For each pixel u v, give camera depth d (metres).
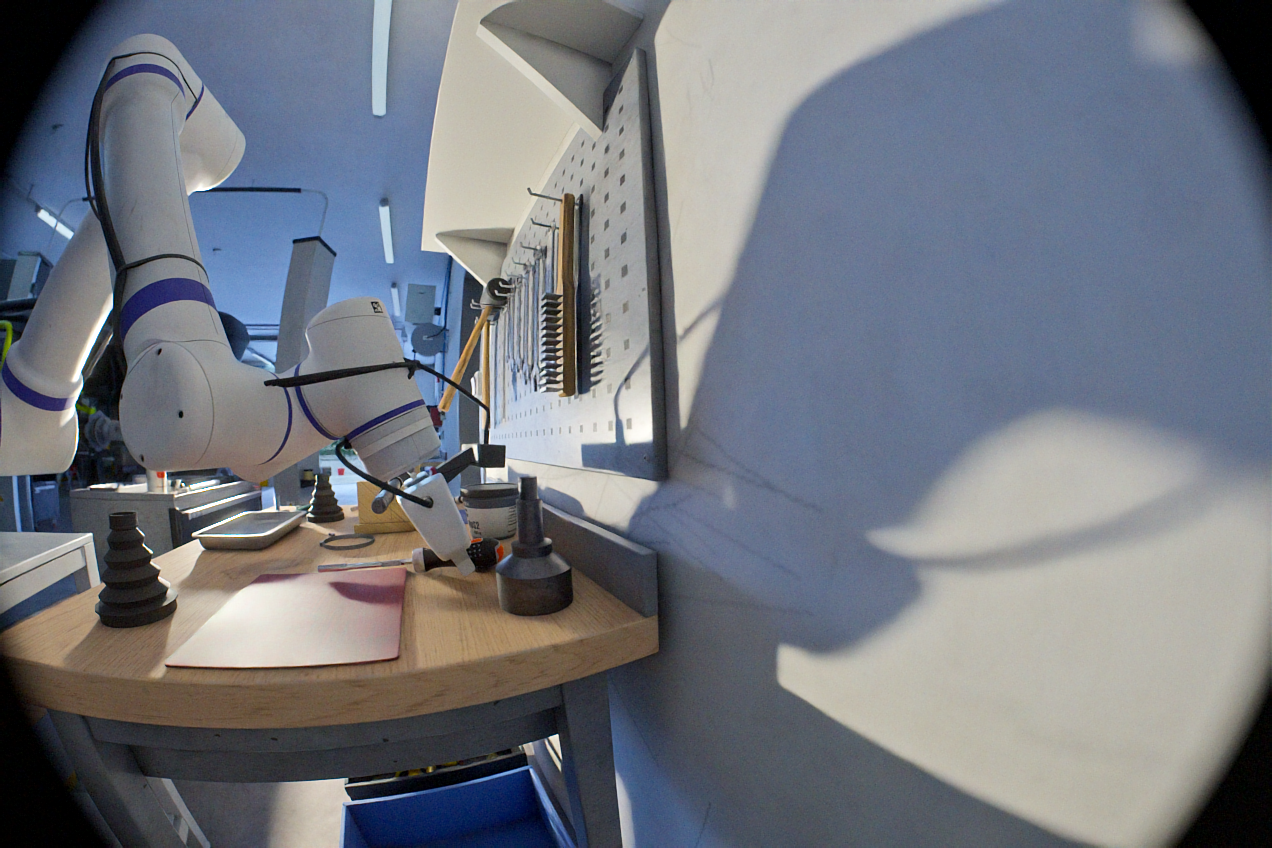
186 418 0.155
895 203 0.151
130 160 0.125
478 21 0.324
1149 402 0.065
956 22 0.095
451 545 0.324
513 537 0.581
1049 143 0.082
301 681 0.158
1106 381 0.080
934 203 0.134
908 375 0.155
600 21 0.353
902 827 0.116
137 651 0.106
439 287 4.653
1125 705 0.053
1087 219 0.077
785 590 0.215
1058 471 0.096
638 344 0.337
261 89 1.138
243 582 0.272
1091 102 0.060
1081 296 0.085
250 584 0.268
